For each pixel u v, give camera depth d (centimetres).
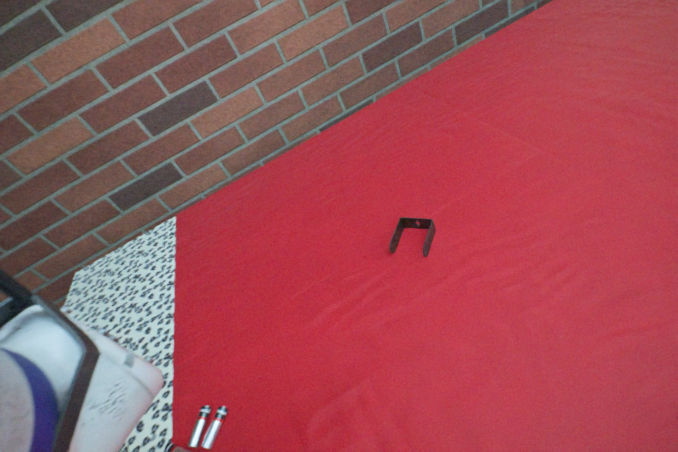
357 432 40.7
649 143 53.4
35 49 81.4
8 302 17.9
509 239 50.9
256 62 100.7
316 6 98.5
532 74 77.6
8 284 16.4
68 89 88.1
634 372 35.0
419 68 120.4
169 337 63.0
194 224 86.9
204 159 110.3
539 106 69.1
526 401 36.8
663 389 33.1
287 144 117.7
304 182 81.6
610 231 46.1
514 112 70.7
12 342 18.3
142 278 79.1
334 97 114.9
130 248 90.6
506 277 47.0
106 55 87.2
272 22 96.7
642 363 35.2
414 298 49.9
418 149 74.0
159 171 107.3
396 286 52.4
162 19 87.5
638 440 31.4
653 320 37.4
